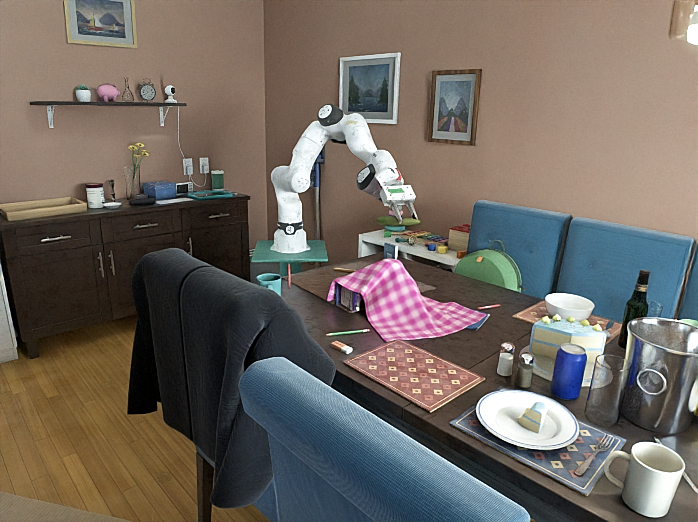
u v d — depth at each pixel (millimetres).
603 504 794
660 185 1923
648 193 1962
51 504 1676
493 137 2433
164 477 1848
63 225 2611
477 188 2558
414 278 1916
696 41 882
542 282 2028
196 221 3172
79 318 2787
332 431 594
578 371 1070
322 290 1748
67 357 2724
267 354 955
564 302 1586
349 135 2044
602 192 2098
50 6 2660
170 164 3391
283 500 817
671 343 1062
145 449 2002
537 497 850
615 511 778
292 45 3424
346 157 3239
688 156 1829
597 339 1252
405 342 1362
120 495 1748
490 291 1794
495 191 2484
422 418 1028
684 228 1888
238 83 3599
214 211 3245
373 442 565
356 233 3309
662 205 1932
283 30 3465
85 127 2953
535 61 2200
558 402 1093
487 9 2317
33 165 2803
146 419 2202
